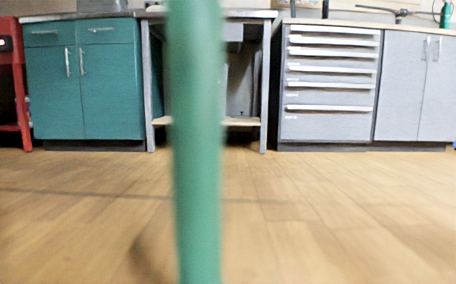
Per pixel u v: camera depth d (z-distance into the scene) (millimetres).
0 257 481
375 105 1500
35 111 1430
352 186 962
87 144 1549
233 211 743
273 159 1404
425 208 748
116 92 1408
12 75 1950
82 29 1326
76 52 1354
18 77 1405
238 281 449
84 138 1469
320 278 454
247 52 1921
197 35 204
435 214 704
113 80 1392
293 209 757
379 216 703
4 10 1827
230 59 1933
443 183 985
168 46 215
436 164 1305
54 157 1394
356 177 1077
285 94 1487
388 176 1090
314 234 612
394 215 707
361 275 458
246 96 1999
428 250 526
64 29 1324
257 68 1883
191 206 239
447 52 1421
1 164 1220
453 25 1854
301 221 681
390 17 1851
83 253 518
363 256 517
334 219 690
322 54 1401
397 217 693
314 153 1573
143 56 1391
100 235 593
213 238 255
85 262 488
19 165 1208
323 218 697
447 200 806
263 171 1165
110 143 1548
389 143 1627
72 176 1050
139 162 1308
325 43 1418
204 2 200
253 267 489
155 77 1753
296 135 1545
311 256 523
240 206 779
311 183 998
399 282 432
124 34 1334
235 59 1933
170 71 218
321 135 1545
